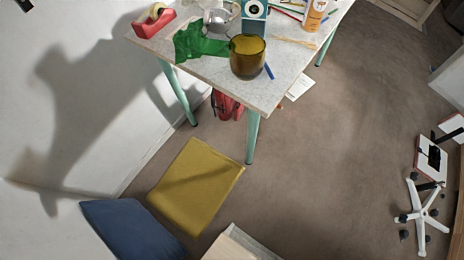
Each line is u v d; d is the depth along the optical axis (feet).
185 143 3.568
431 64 4.855
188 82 3.205
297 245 2.783
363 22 5.630
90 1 1.148
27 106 1.124
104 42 1.519
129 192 3.152
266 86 1.259
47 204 1.458
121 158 2.728
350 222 2.898
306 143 3.549
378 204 3.000
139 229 2.231
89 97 1.714
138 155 3.095
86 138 1.940
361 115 3.830
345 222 2.903
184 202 3.046
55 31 1.044
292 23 1.613
